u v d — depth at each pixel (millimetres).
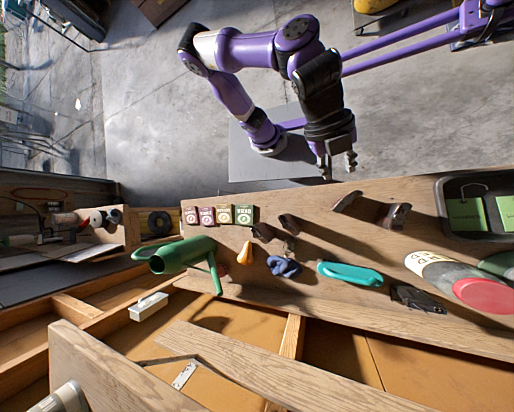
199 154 1871
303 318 500
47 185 2153
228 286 649
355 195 393
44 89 4294
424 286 418
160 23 2151
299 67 175
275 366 312
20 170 1849
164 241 1273
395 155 1095
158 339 398
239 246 663
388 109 1114
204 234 745
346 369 374
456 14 226
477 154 933
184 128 1982
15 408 336
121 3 2639
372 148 1152
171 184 2078
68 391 196
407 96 1070
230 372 306
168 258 521
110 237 1078
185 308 652
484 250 374
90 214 1208
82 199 2447
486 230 369
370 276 436
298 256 559
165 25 2153
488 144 915
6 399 352
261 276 619
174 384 301
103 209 1122
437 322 396
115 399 165
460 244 391
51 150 4026
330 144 222
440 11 1005
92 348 204
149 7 1972
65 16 2533
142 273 1053
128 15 2546
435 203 391
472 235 373
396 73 1096
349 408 242
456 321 393
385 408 239
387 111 1116
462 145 960
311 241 541
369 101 1161
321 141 238
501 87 896
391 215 366
